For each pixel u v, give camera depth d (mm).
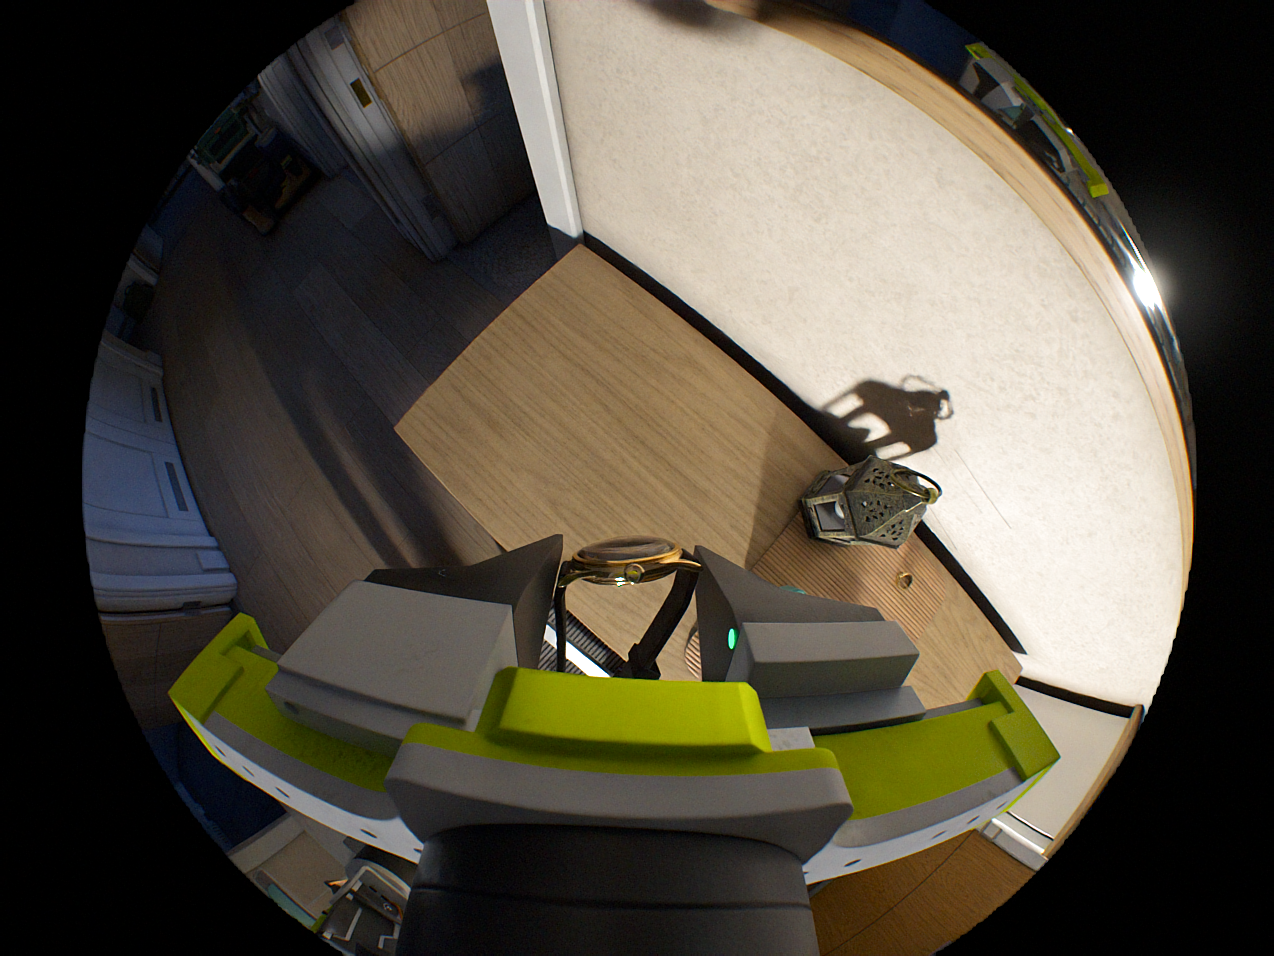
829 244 228
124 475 744
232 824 938
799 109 156
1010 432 217
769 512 399
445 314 1277
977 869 549
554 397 412
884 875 838
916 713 64
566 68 220
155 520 864
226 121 744
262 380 1252
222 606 1085
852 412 363
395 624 65
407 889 244
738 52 143
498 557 104
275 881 257
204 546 1077
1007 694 63
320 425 1227
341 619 63
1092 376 131
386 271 1305
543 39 188
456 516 1192
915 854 821
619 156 289
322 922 93
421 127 779
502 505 398
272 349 1270
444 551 1178
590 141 291
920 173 140
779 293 308
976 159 109
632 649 134
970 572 387
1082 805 136
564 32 182
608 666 1132
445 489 1202
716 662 92
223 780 994
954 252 162
